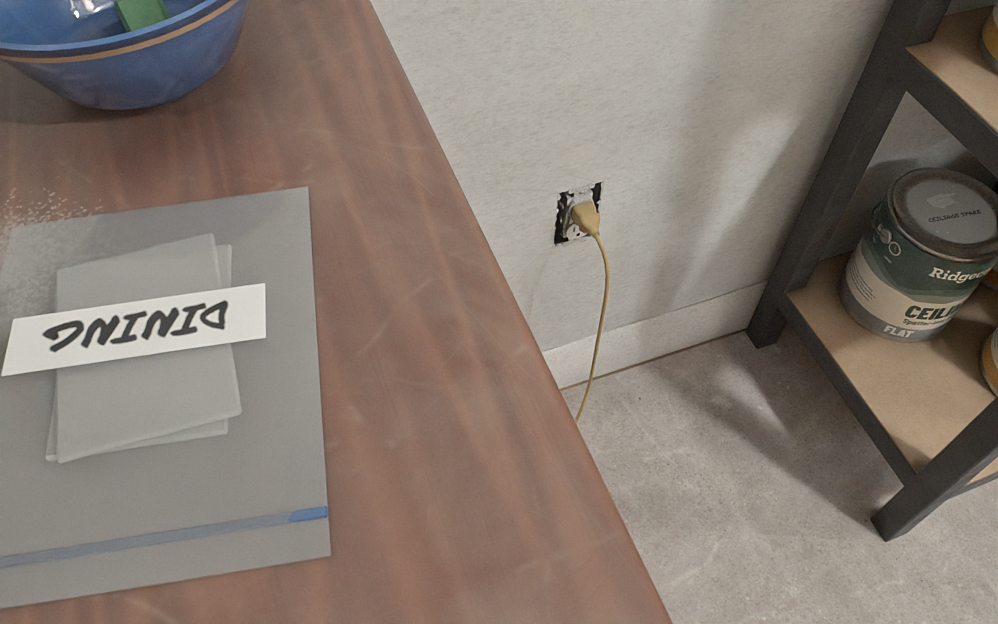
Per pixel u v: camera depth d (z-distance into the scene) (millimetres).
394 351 301
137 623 241
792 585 1091
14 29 371
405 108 385
